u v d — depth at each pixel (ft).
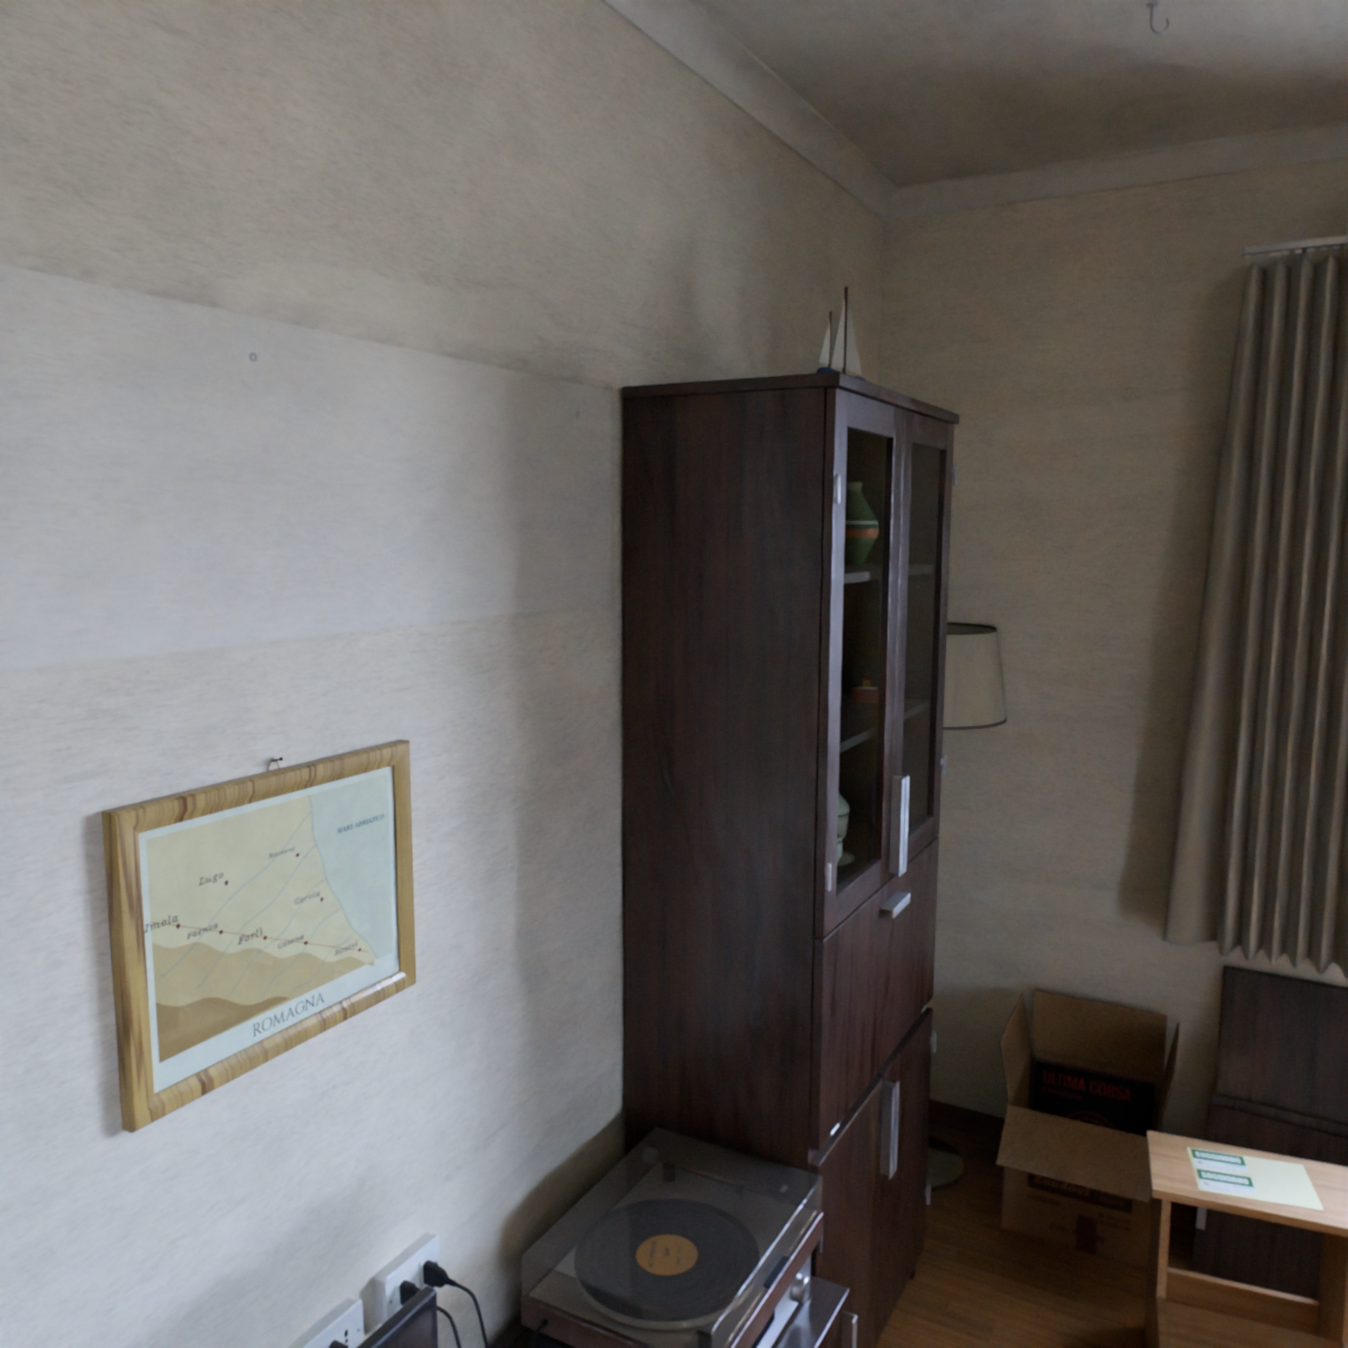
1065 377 9.756
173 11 3.809
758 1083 6.551
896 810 7.196
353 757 4.707
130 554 3.803
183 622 4.005
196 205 3.938
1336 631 8.674
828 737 6.088
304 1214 4.729
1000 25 6.816
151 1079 3.956
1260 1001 9.392
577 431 6.145
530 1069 6.163
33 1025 3.613
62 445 3.566
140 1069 3.900
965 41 7.041
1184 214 9.158
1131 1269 8.976
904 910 7.657
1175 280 9.246
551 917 6.245
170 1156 4.113
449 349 5.167
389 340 4.821
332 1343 4.801
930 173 9.663
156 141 3.785
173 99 3.831
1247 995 9.445
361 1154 5.013
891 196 10.172
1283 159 8.751
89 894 3.754
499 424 5.533
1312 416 8.377
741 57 7.214
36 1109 3.641
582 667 6.352
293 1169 4.656
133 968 3.847
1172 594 9.534
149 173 3.770
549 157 5.748
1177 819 9.221
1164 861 9.817
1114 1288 8.751
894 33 6.929
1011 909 10.541
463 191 5.179
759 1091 6.554
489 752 5.641
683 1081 6.814
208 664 4.112
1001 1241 9.319
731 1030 6.601
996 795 10.485
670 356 7.006
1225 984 9.539
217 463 4.087
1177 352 9.301
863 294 10.042
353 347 4.639
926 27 6.845
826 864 6.197
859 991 6.885
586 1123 6.736
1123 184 9.331
